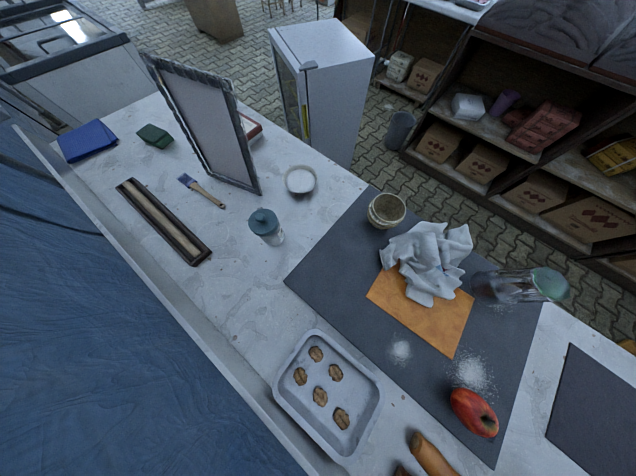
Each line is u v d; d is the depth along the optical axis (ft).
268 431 1.956
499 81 4.172
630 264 3.968
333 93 3.022
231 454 1.491
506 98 3.794
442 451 1.094
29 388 1.053
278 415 1.016
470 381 1.171
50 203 2.601
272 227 1.255
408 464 1.067
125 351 1.607
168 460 1.192
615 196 3.381
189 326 1.102
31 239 1.893
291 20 9.123
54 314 1.462
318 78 2.716
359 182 1.860
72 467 0.944
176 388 1.645
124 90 3.130
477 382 1.170
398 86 6.789
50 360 1.237
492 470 1.070
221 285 1.418
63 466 0.926
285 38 2.896
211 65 7.343
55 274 1.746
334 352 1.262
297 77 2.595
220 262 1.487
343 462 0.990
